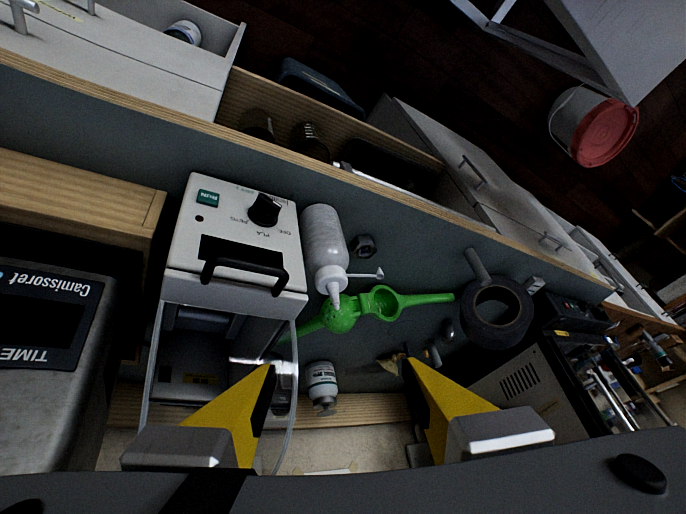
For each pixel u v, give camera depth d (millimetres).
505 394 661
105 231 246
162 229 348
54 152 255
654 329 1338
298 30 960
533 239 738
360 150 713
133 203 281
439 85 1199
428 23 1018
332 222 350
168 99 331
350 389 843
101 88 246
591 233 2231
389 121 1086
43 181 241
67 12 351
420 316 621
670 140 1680
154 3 735
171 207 330
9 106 222
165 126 268
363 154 722
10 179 226
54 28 310
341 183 359
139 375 580
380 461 780
